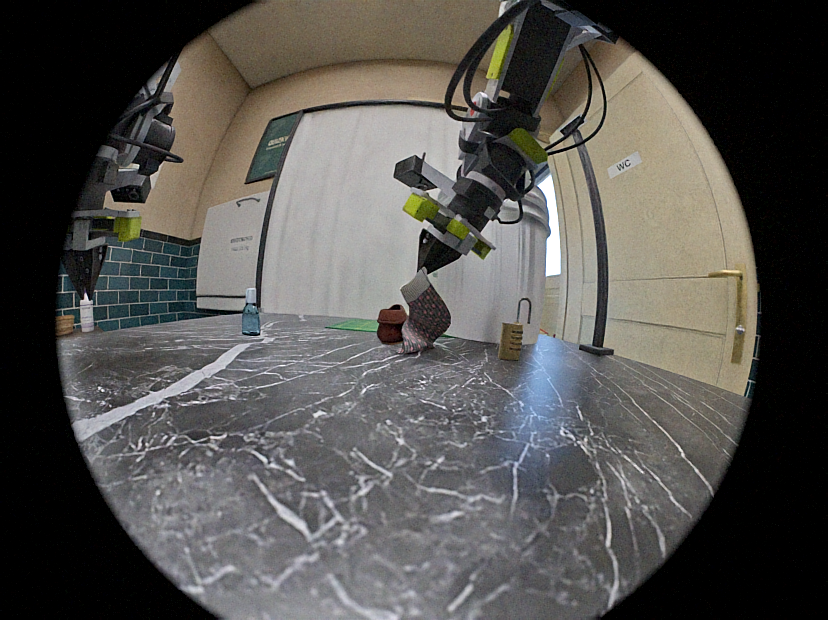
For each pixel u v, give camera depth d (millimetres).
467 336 393
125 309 360
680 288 247
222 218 688
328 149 628
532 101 109
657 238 317
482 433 98
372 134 621
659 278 335
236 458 54
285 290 681
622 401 104
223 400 91
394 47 573
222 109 539
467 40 452
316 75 686
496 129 154
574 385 155
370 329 443
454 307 413
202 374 113
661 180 217
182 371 105
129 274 365
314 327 425
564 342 416
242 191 784
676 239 234
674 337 275
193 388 90
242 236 705
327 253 676
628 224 442
